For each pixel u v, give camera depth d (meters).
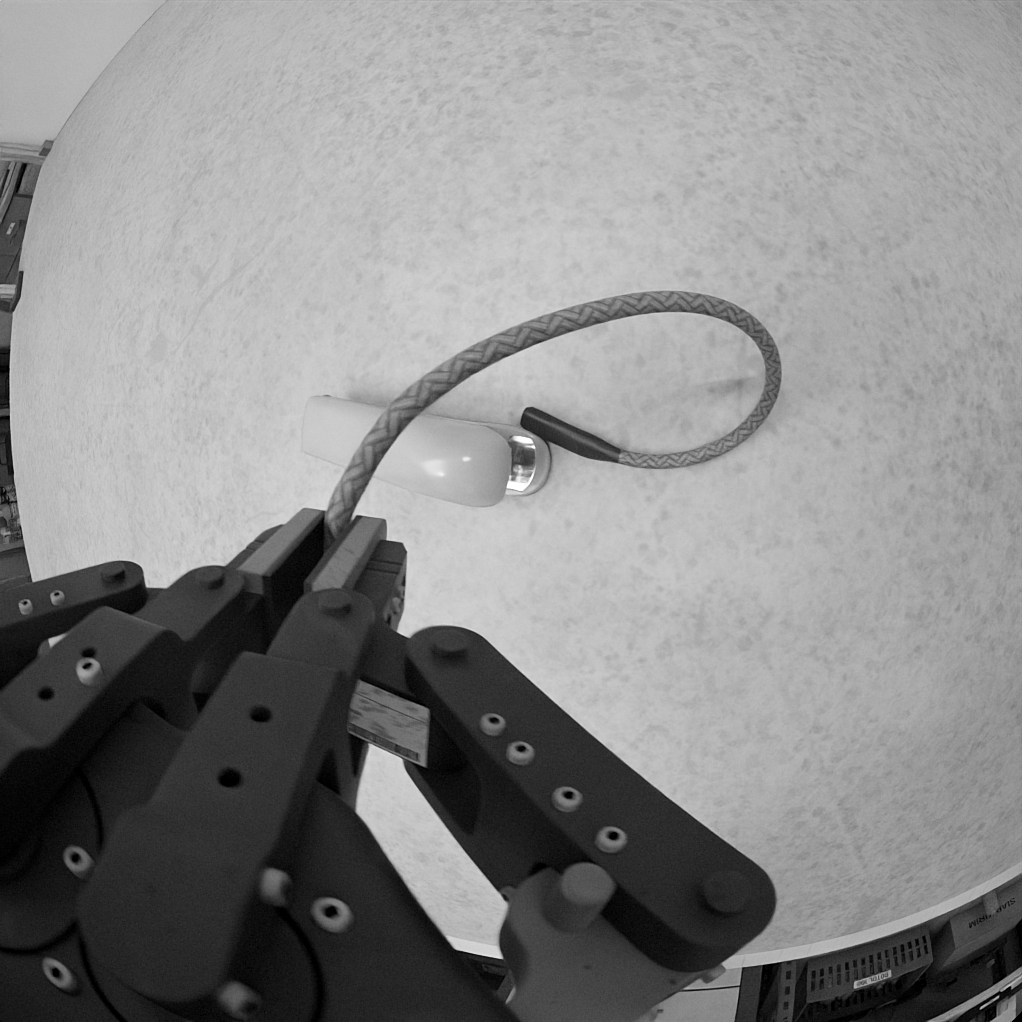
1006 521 0.146
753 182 0.173
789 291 0.178
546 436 0.218
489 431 0.190
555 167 0.204
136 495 0.360
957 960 0.296
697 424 0.201
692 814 0.223
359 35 0.228
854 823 0.187
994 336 0.138
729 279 0.186
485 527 0.242
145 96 0.332
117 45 0.366
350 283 0.251
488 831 0.051
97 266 0.369
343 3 0.228
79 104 0.442
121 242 0.345
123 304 0.346
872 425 0.172
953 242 0.138
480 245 0.223
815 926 0.197
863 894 0.183
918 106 0.124
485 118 0.211
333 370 0.262
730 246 0.184
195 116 0.293
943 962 0.323
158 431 0.334
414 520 0.255
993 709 0.151
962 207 0.130
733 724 0.210
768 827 0.207
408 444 0.186
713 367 0.195
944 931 0.418
